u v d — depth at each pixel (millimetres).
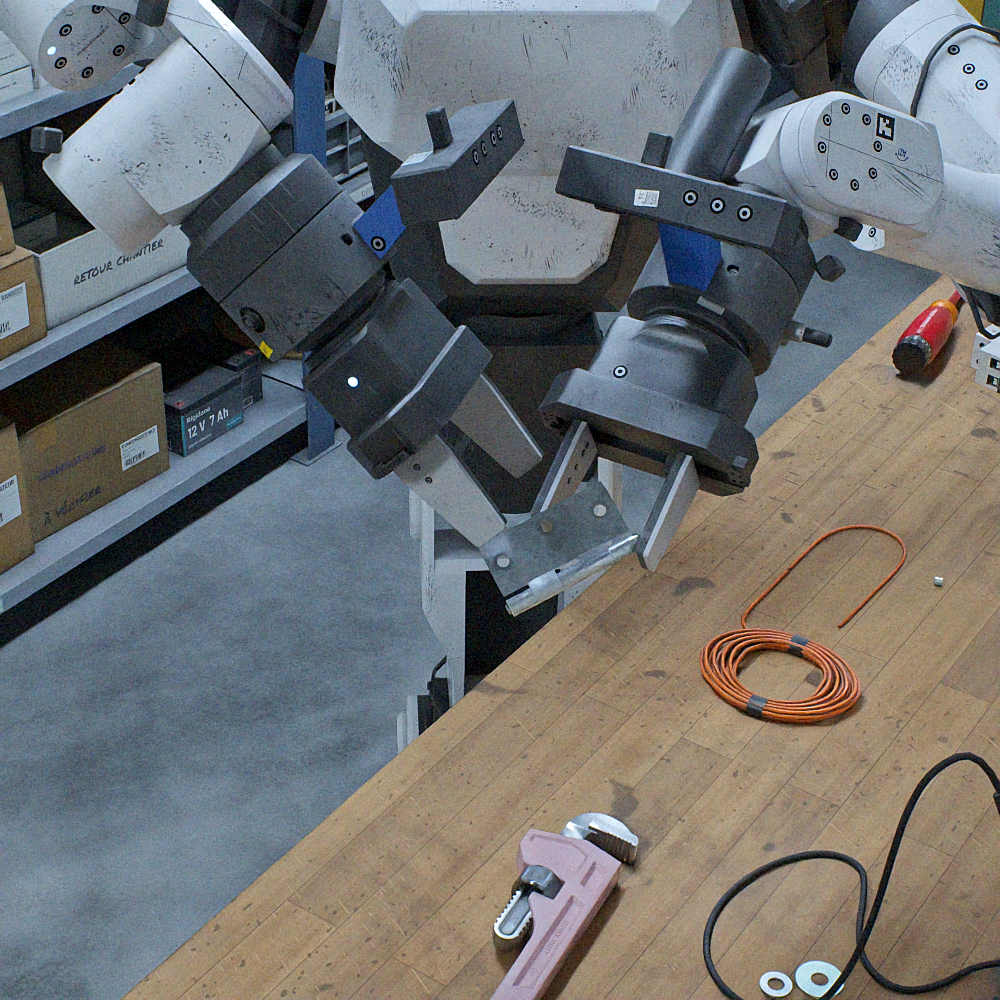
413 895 1205
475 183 895
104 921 2404
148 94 926
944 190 1115
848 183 1038
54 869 2481
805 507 1607
